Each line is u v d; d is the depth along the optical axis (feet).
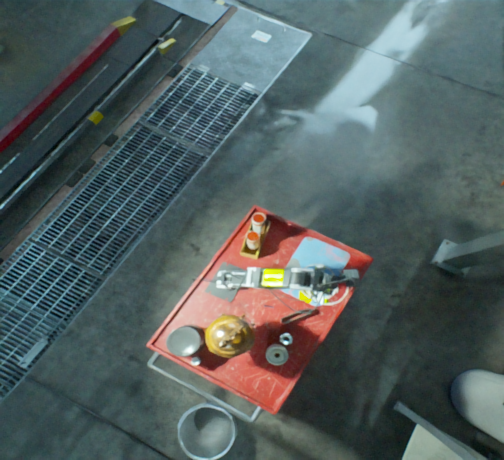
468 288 7.983
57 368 7.606
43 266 10.112
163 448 7.169
